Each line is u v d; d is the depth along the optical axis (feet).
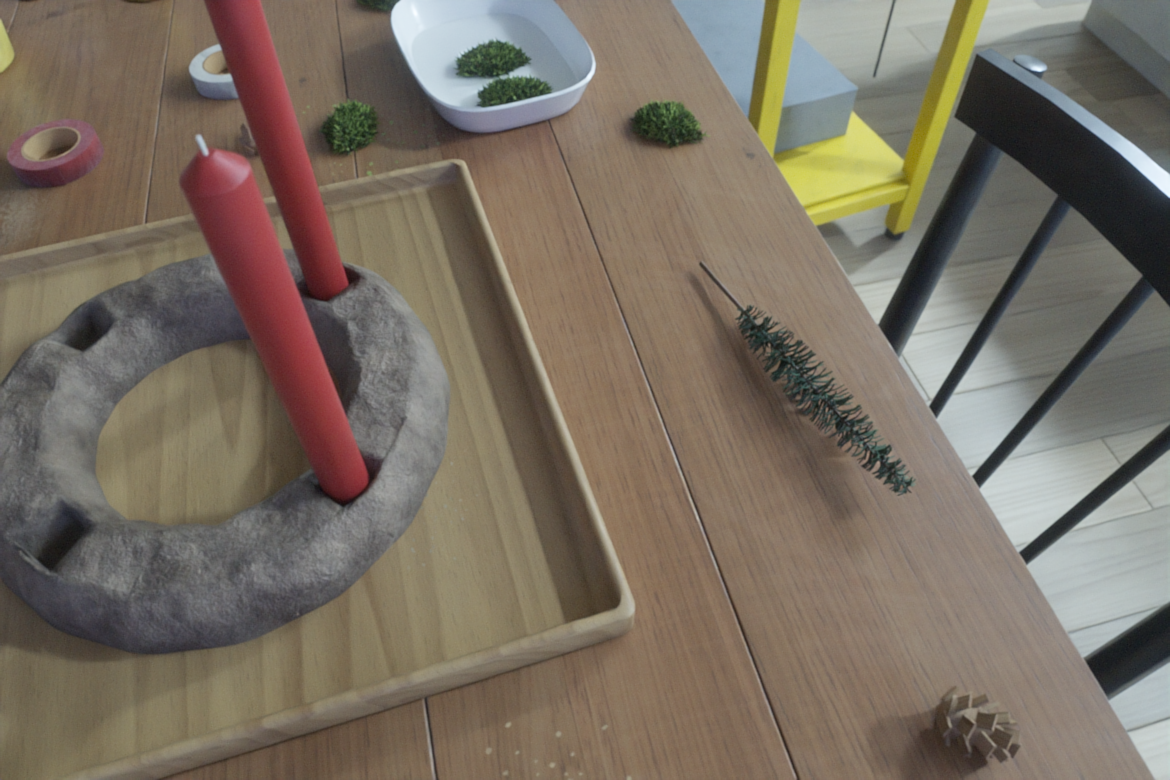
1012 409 4.613
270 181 1.425
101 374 1.554
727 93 2.239
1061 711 1.238
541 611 1.326
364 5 2.563
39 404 1.465
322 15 2.531
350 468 1.307
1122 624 3.842
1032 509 4.225
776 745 1.218
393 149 2.108
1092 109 6.355
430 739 1.236
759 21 5.589
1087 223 5.549
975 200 2.203
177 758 1.155
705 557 1.405
